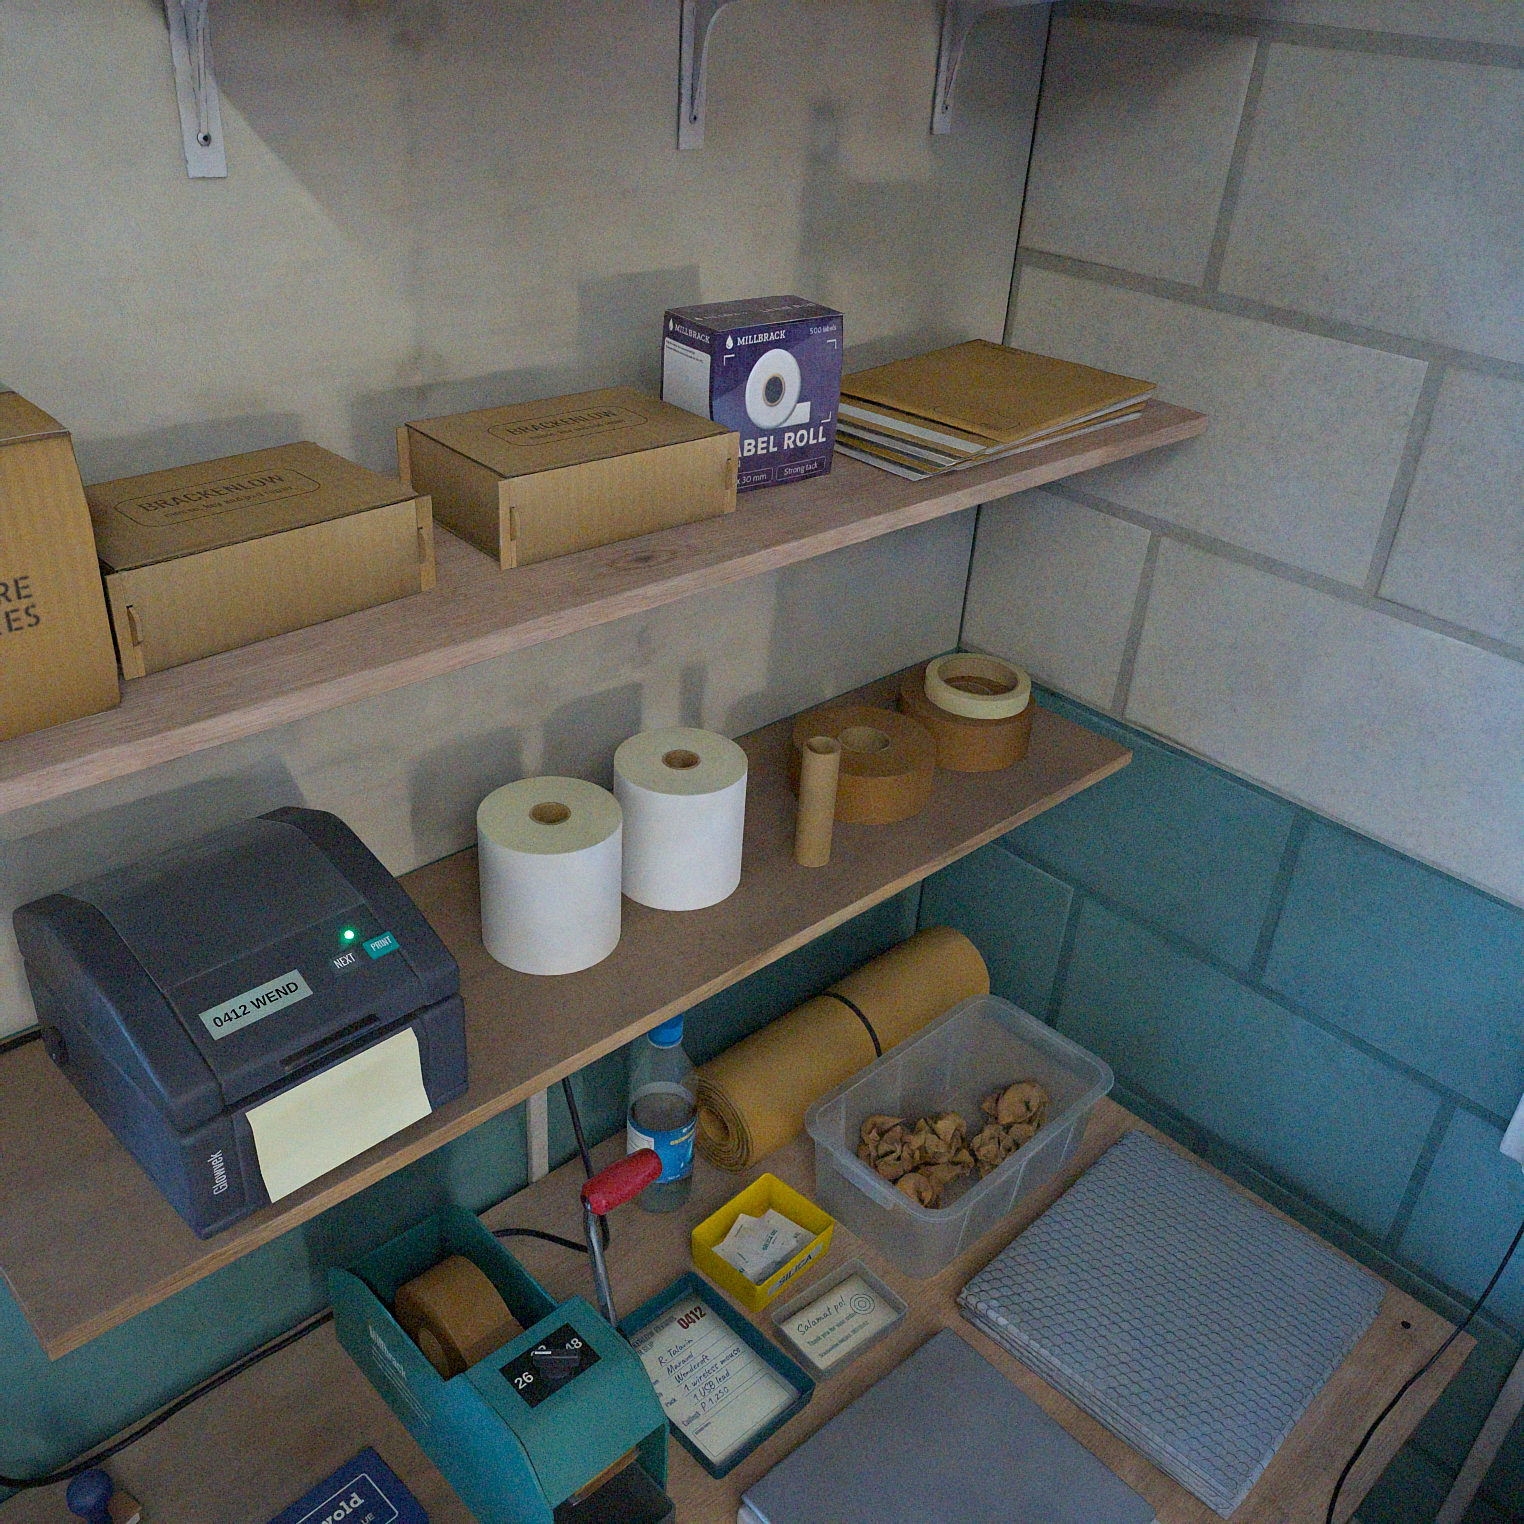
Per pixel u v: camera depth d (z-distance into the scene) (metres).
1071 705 1.416
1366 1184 1.339
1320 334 1.119
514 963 0.995
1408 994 1.243
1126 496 1.293
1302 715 1.232
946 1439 1.091
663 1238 1.304
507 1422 0.957
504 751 1.109
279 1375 1.159
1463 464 1.070
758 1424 1.144
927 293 1.235
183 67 0.744
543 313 0.968
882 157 1.130
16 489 0.573
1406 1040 1.259
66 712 0.625
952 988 1.506
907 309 1.225
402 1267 1.197
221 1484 1.077
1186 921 1.395
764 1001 1.523
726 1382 1.175
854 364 1.207
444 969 0.834
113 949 0.775
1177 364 1.216
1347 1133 1.337
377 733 1.016
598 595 0.783
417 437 0.841
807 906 1.086
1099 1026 1.524
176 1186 0.771
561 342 0.988
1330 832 1.249
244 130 0.783
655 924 1.054
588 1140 1.403
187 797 0.930
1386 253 1.064
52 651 0.609
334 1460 1.099
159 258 0.779
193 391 0.823
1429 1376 1.230
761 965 1.039
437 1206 1.282
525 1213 1.318
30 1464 1.072
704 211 1.028
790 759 1.275
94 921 0.786
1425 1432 1.379
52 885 0.889
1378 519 1.131
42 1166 0.820
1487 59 0.976
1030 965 1.570
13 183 0.715
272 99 0.786
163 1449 1.098
